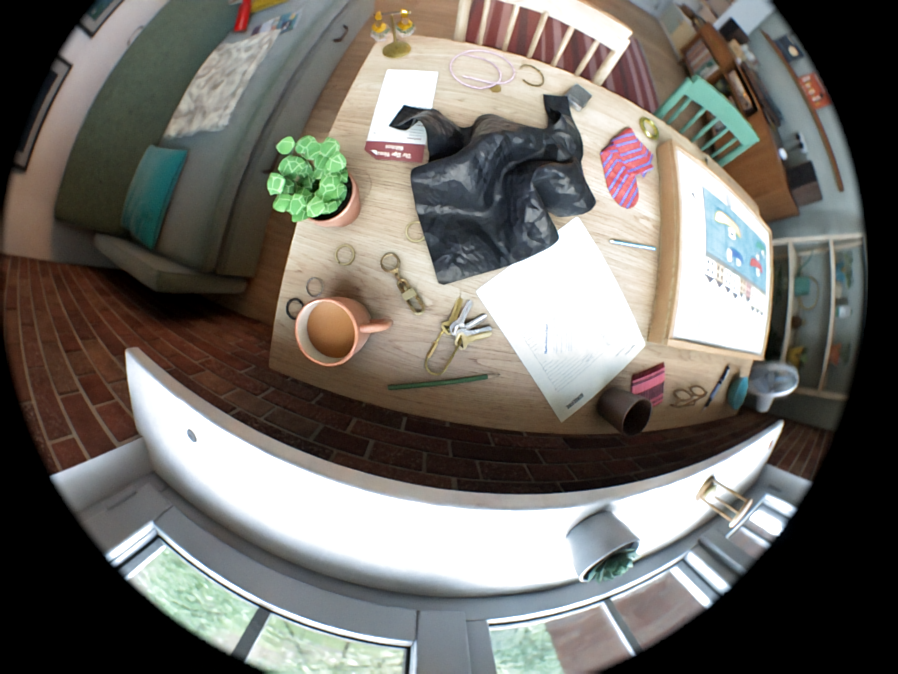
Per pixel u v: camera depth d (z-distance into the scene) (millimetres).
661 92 1234
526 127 334
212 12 601
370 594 159
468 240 380
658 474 379
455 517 187
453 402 381
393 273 387
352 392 381
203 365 513
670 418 374
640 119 412
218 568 91
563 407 379
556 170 311
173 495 165
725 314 340
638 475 397
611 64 402
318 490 189
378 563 180
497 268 388
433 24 1242
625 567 96
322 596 125
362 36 1235
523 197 331
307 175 303
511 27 437
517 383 383
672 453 468
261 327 1030
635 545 121
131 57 319
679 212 347
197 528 133
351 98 415
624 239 398
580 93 404
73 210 336
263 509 184
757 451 175
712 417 369
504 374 384
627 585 119
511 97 415
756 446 177
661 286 378
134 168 658
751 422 491
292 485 188
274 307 1122
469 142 355
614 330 387
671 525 175
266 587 103
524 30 1240
